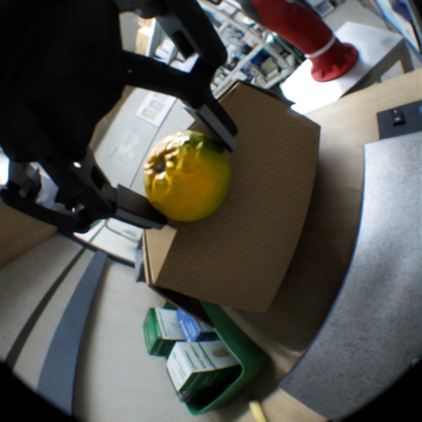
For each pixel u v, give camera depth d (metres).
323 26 0.263
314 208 0.203
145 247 0.210
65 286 0.283
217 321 0.185
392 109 0.099
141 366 0.156
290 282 0.173
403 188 0.065
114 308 0.335
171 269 0.124
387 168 0.085
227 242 0.134
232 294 0.122
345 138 0.194
